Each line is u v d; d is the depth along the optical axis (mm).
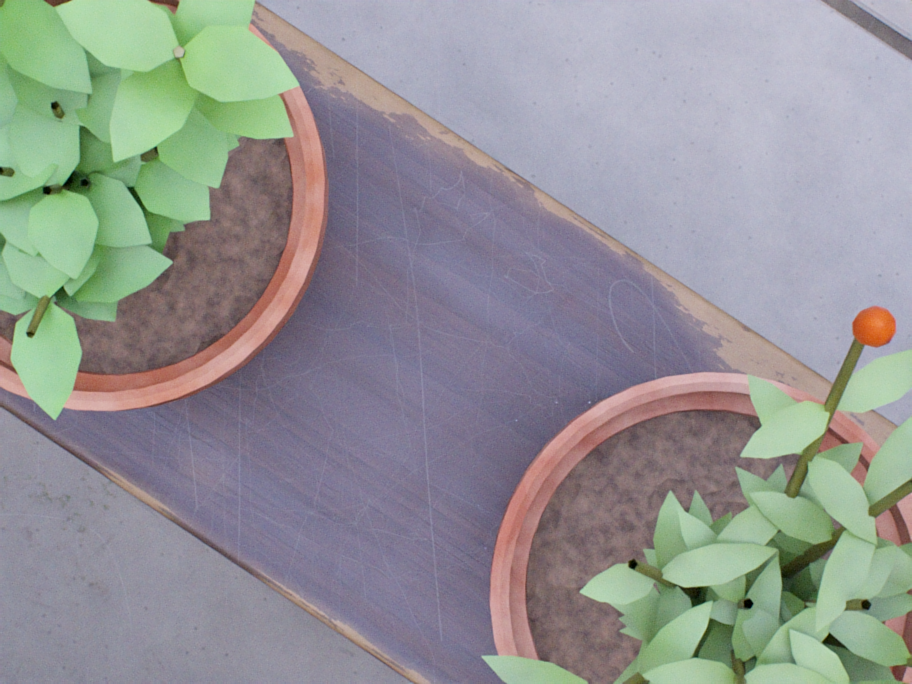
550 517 770
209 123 623
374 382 890
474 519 888
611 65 1298
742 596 579
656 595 602
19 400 890
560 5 1299
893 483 543
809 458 541
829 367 1290
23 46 623
